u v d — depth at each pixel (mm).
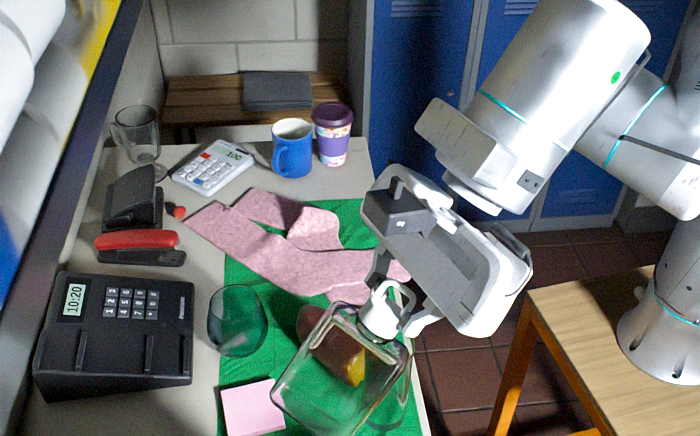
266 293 1070
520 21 1768
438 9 1714
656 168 588
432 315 598
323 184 1294
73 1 533
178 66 2190
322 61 2243
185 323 991
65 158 375
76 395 901
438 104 582
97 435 871
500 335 1957
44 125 395
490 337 1953
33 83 432
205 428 883
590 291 1143
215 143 1356
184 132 2358
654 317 982
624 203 2313
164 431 878
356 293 1067
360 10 1820
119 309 969
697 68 585
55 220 352
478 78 1868
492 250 557
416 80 1848
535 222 2272
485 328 560
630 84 600
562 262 2202
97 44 477
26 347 306
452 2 1710
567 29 529
